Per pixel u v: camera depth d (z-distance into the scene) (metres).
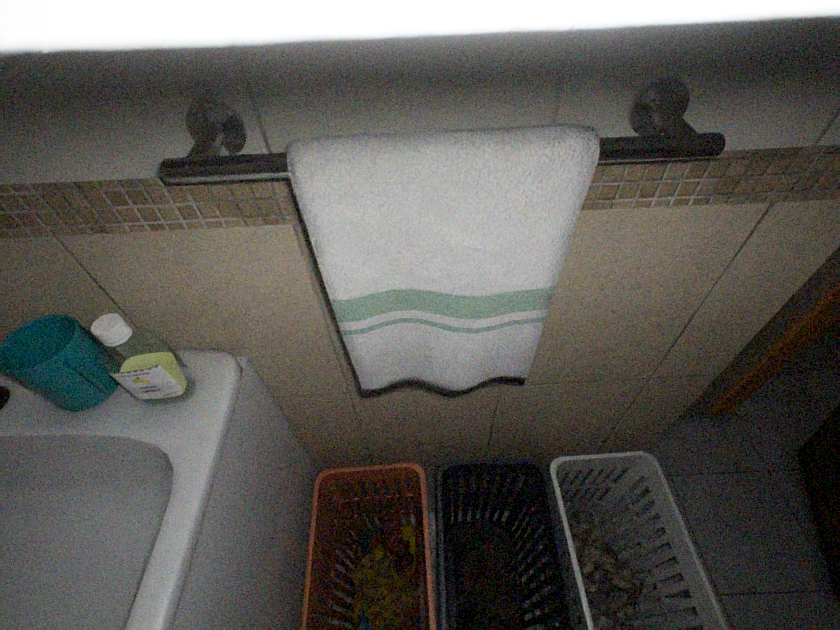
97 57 0.313
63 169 0.379
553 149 0.293
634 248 0.476
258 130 0.359
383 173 0.299
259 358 0.613
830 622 1.028
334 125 0.358
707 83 0.342
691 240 0.470
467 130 0.301
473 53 0.319
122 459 0.546
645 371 0.679
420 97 0.343
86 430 0.507
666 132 0.329
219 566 0.494
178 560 0.412
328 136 0.301
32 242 0.440
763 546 1.137
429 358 0.482
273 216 0.426
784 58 0.330
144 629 0.376
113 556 0.535
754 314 0.576
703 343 0.625
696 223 0.452
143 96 0.334
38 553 0.544
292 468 0.771
